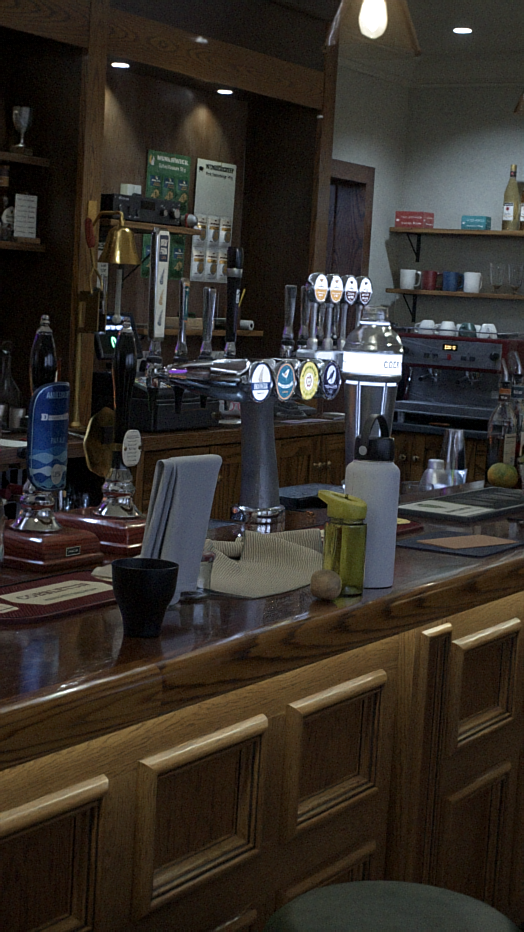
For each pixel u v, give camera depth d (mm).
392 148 7990
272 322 6774
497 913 1998
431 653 2942
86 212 5307
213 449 5652
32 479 2664
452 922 1952
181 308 3374
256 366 3164
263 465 3330
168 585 2172
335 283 3806
